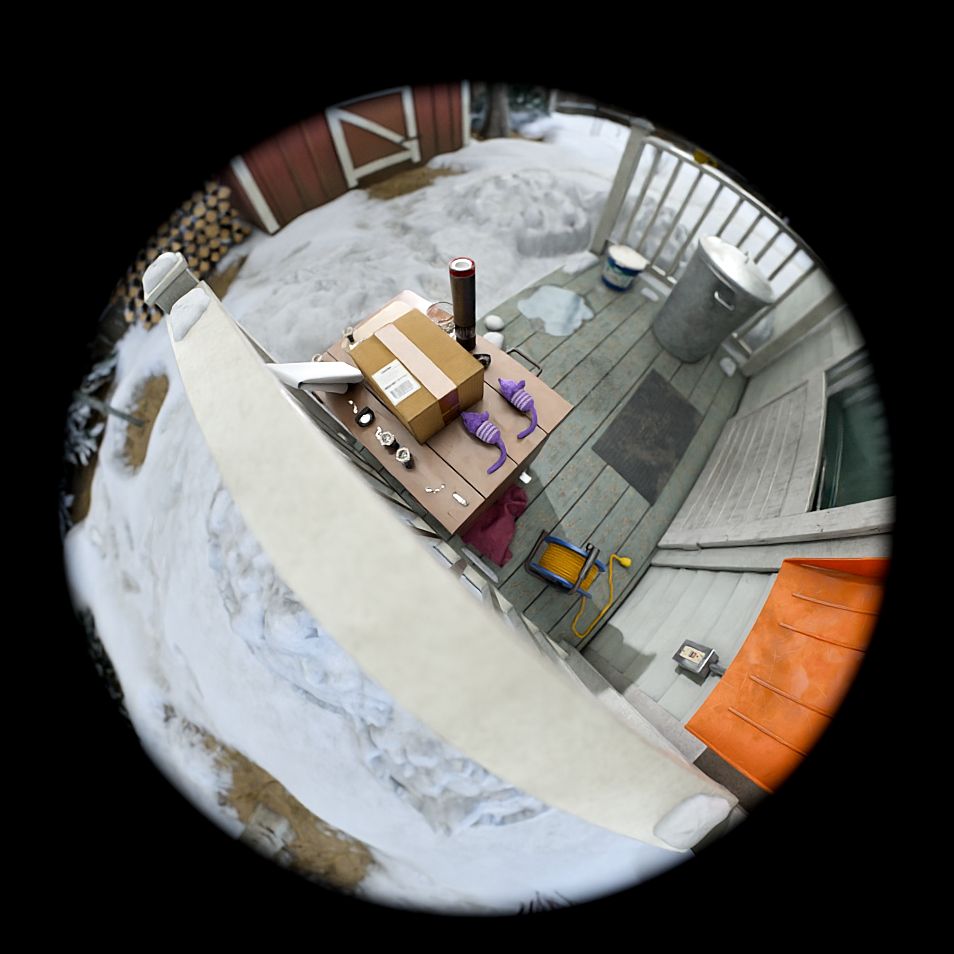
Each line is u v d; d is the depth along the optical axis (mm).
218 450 222
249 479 216
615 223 1194
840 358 437
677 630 694
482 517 1126
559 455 1190
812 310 624
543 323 1322
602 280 1400
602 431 1211
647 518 1140
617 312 1352
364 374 597
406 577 202
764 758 179
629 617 965
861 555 235
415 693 186
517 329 1313
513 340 1299
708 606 642
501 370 692
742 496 755
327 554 205
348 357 706
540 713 182
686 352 1228
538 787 167
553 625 1065
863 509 252
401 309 732
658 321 1263
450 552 966
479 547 1110
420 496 634
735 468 898
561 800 163
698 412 1234
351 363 701
